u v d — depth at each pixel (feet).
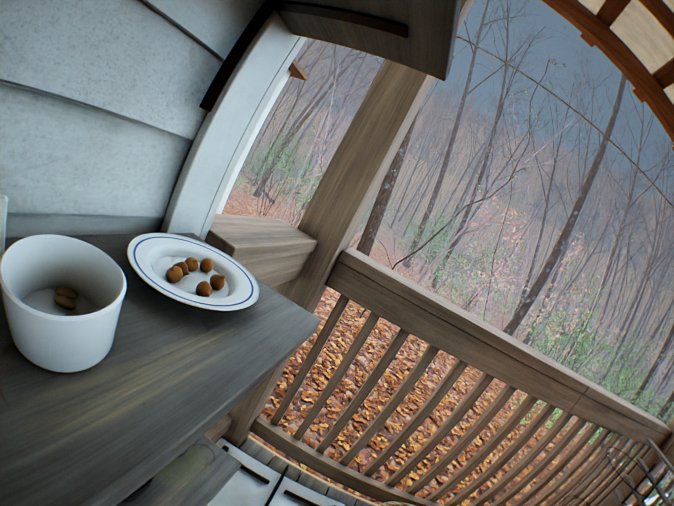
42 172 0.507
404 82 2.442
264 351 0.766
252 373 0.651
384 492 2.897
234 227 1.712
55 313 0.376
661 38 1.234
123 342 0.482
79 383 0.315
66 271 0.445
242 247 1.462
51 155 0.520
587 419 2.218
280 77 1.286
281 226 2.459
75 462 0.188
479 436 8.991
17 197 0.436
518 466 2.594
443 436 2.823
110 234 0.826
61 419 0.228
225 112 1.102
